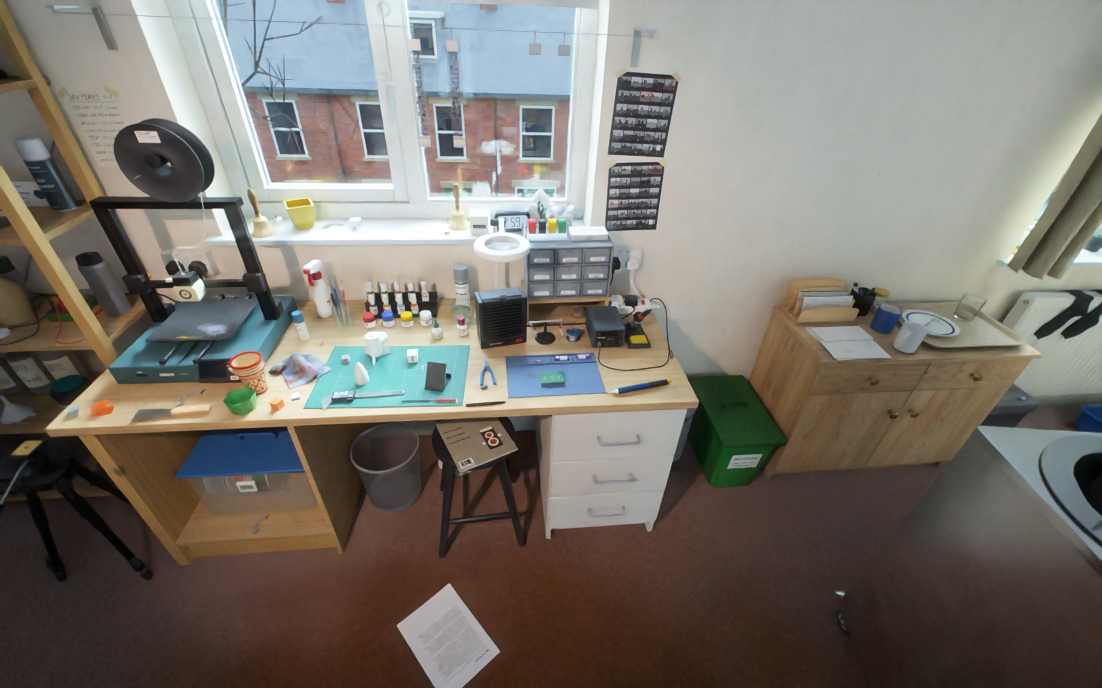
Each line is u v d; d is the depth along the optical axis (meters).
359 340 1.625
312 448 1.536
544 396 1.430
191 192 1.276
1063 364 2.368
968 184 1.830
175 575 1.707
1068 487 0.945
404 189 1.795
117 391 1.377
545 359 1.574
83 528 1.840
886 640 1.334
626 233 1.804
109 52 1.324
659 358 1.608
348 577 1.726
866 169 1.752
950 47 1.538
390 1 1.449
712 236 1.848
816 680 1.516
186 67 1.484
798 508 2.042
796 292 1.941
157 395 1.370
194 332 1.438
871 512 2.039
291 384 1.427
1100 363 2.386
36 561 1.729
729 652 1.572
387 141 1.691
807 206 1.815
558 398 1.425
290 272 1.758
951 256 2.018
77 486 1.888
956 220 1.918
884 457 2.130
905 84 1.590
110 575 1.698
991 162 1.786
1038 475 0.976
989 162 1.785
